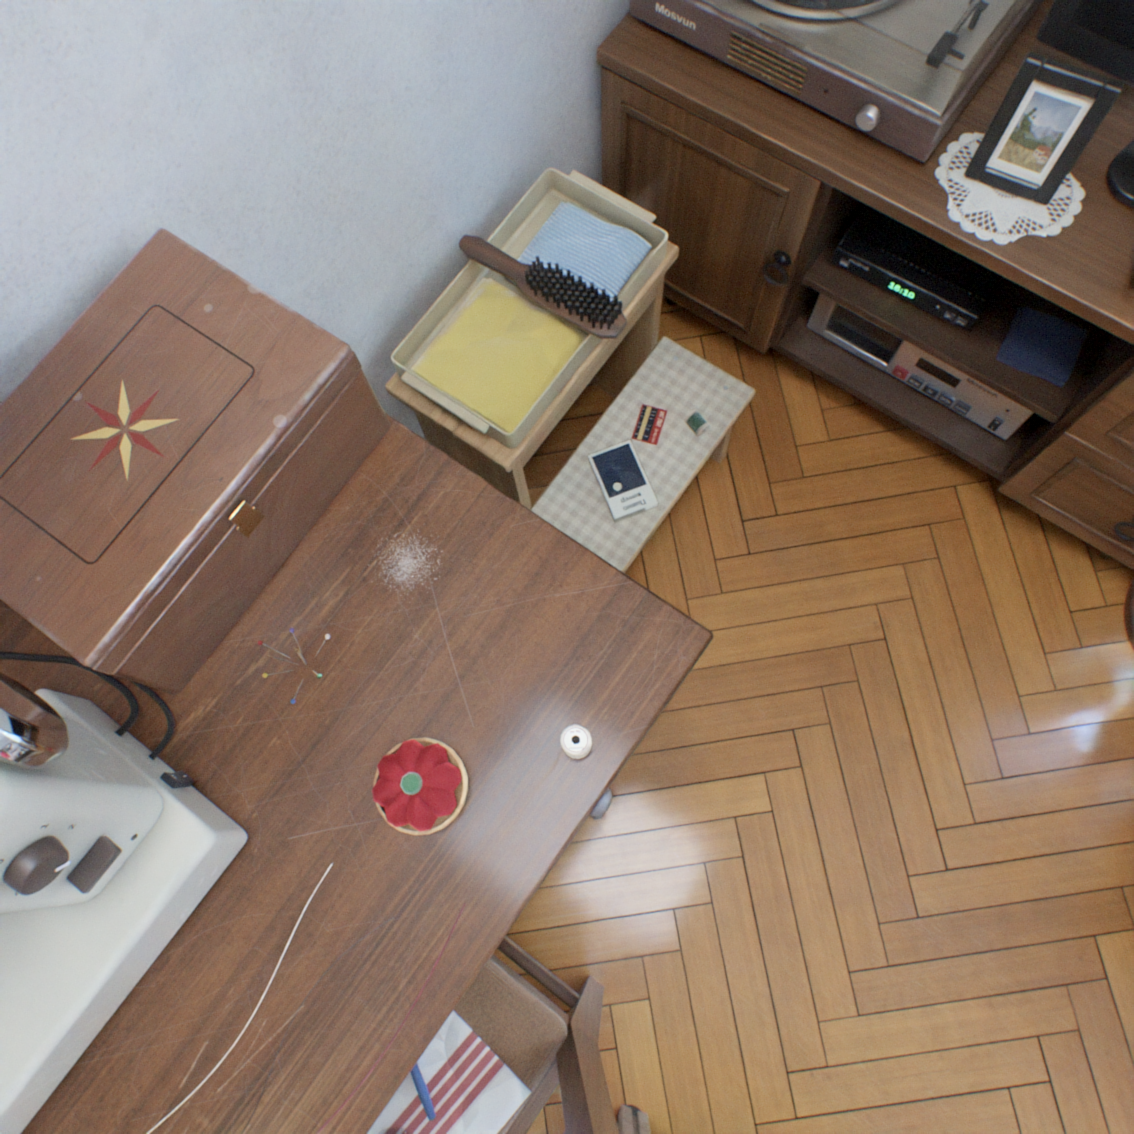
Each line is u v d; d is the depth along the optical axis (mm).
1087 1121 1254
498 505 775
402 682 739
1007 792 1378
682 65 1119
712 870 1380
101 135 660
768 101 1095
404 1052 664
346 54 816
